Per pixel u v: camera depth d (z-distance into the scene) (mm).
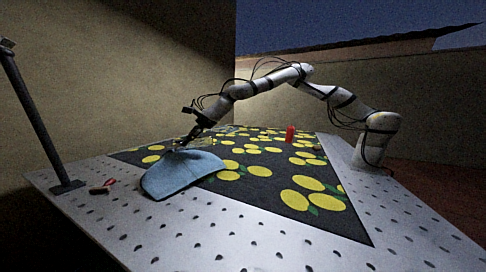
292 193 414
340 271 220
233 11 1638
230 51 1730
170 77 1035
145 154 697
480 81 1887
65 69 582
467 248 262
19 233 549
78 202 356
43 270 624
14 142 505
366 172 556
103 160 614
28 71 506
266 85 493
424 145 2306
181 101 1168
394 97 2290
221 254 241
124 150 749
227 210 342
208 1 1250
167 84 1023
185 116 1238
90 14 619
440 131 2182
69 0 561
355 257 242
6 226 520
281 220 316
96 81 675
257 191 419
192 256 237
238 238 271
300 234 283
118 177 479
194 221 307
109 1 668
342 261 235
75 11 580
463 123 2059
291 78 514
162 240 263
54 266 654
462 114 2038
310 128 2980
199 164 500
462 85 1961
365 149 556
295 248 254
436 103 2114
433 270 225
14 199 526
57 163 381
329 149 858
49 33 532
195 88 1290
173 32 995
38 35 512
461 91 1980
